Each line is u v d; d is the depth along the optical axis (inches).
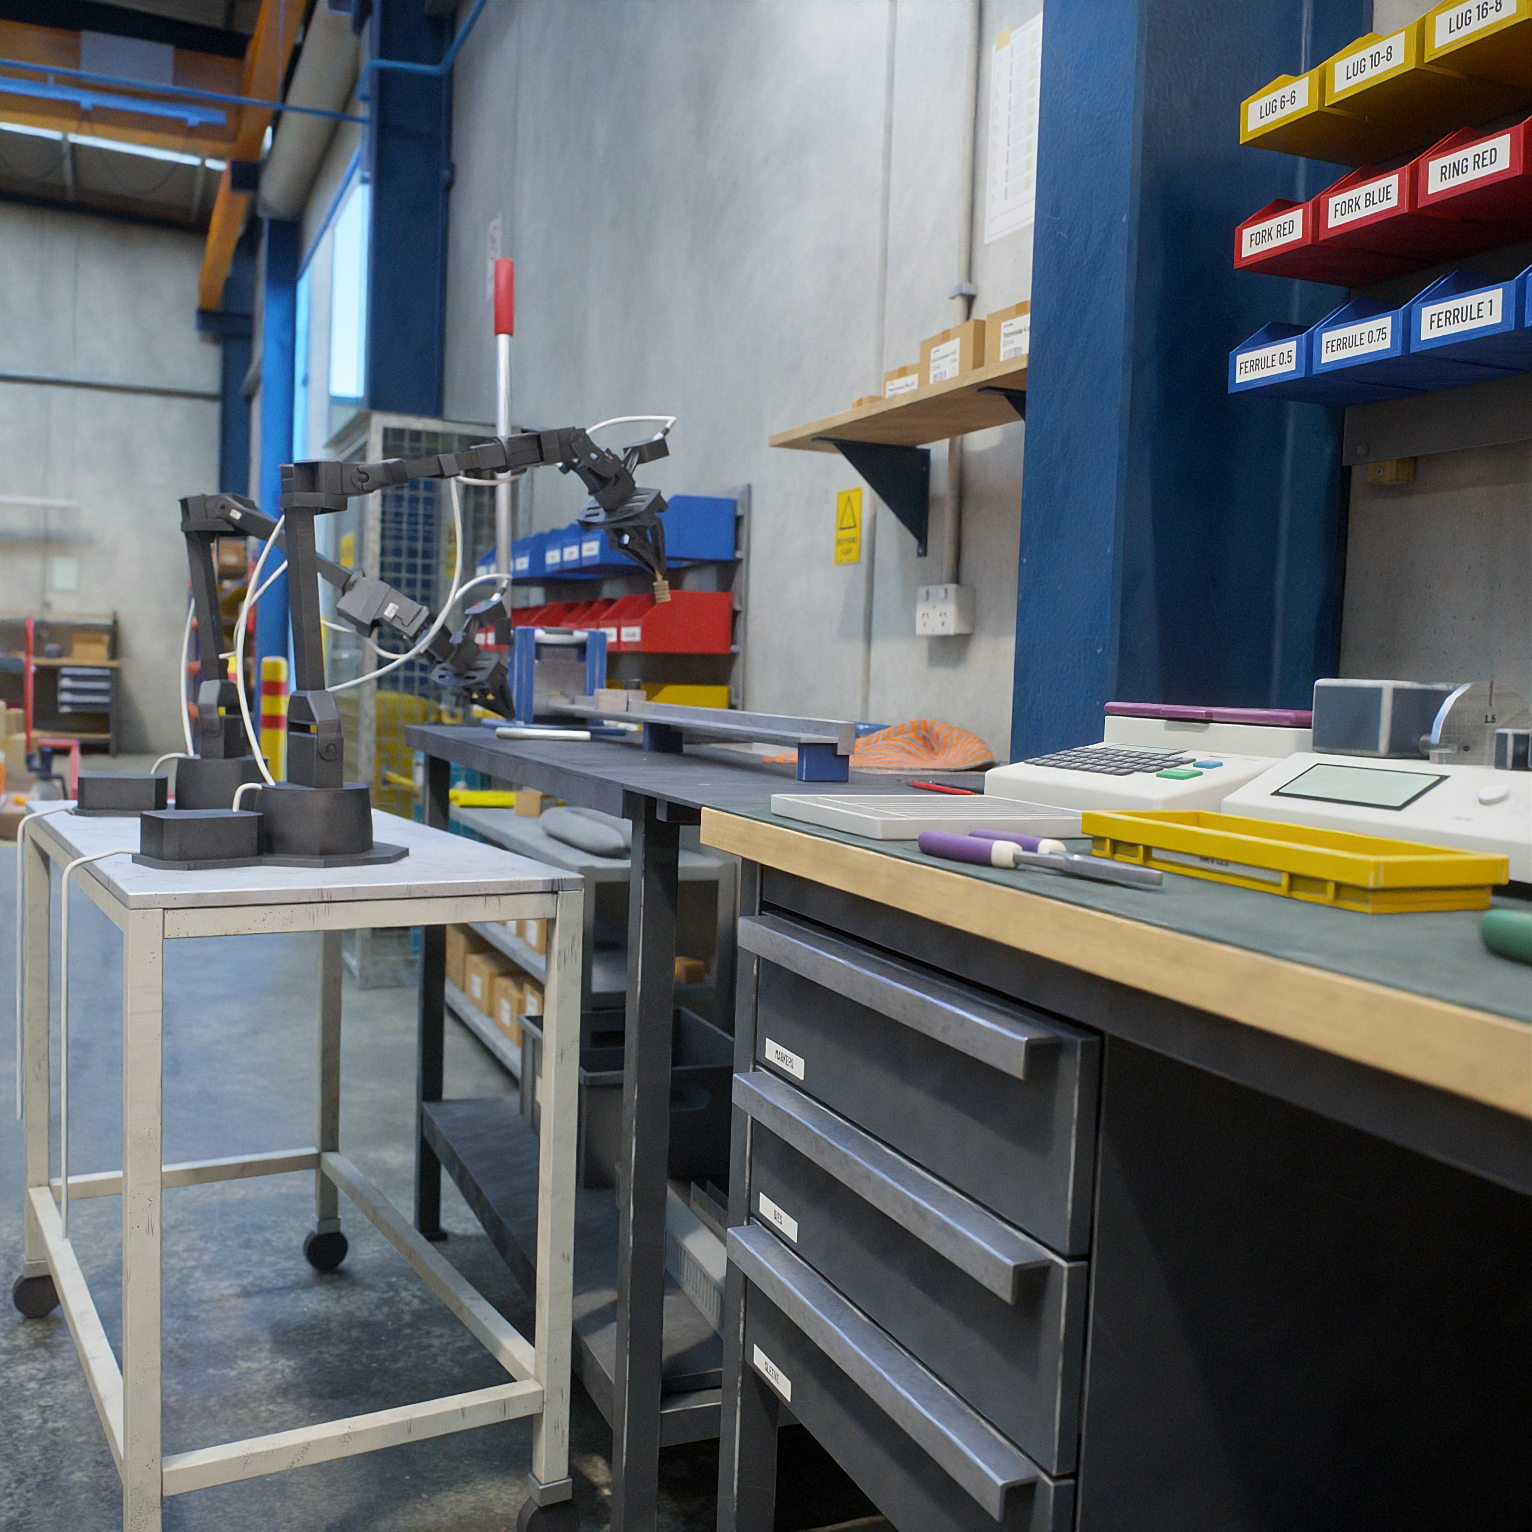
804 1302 43.97
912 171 98.52
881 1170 40.02
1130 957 29.66
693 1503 72.71
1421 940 27.90
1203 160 62.88
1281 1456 36.57
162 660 597.25
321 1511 70.55
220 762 82.74
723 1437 52.17
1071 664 61.13
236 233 478.86
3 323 566.29
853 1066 43.50
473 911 63.51
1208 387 63.78
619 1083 88.53
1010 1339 35.73
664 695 122.30
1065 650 61.53
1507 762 37.49
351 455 197.11
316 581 67.41
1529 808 35.01
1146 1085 34.11
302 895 59.67
